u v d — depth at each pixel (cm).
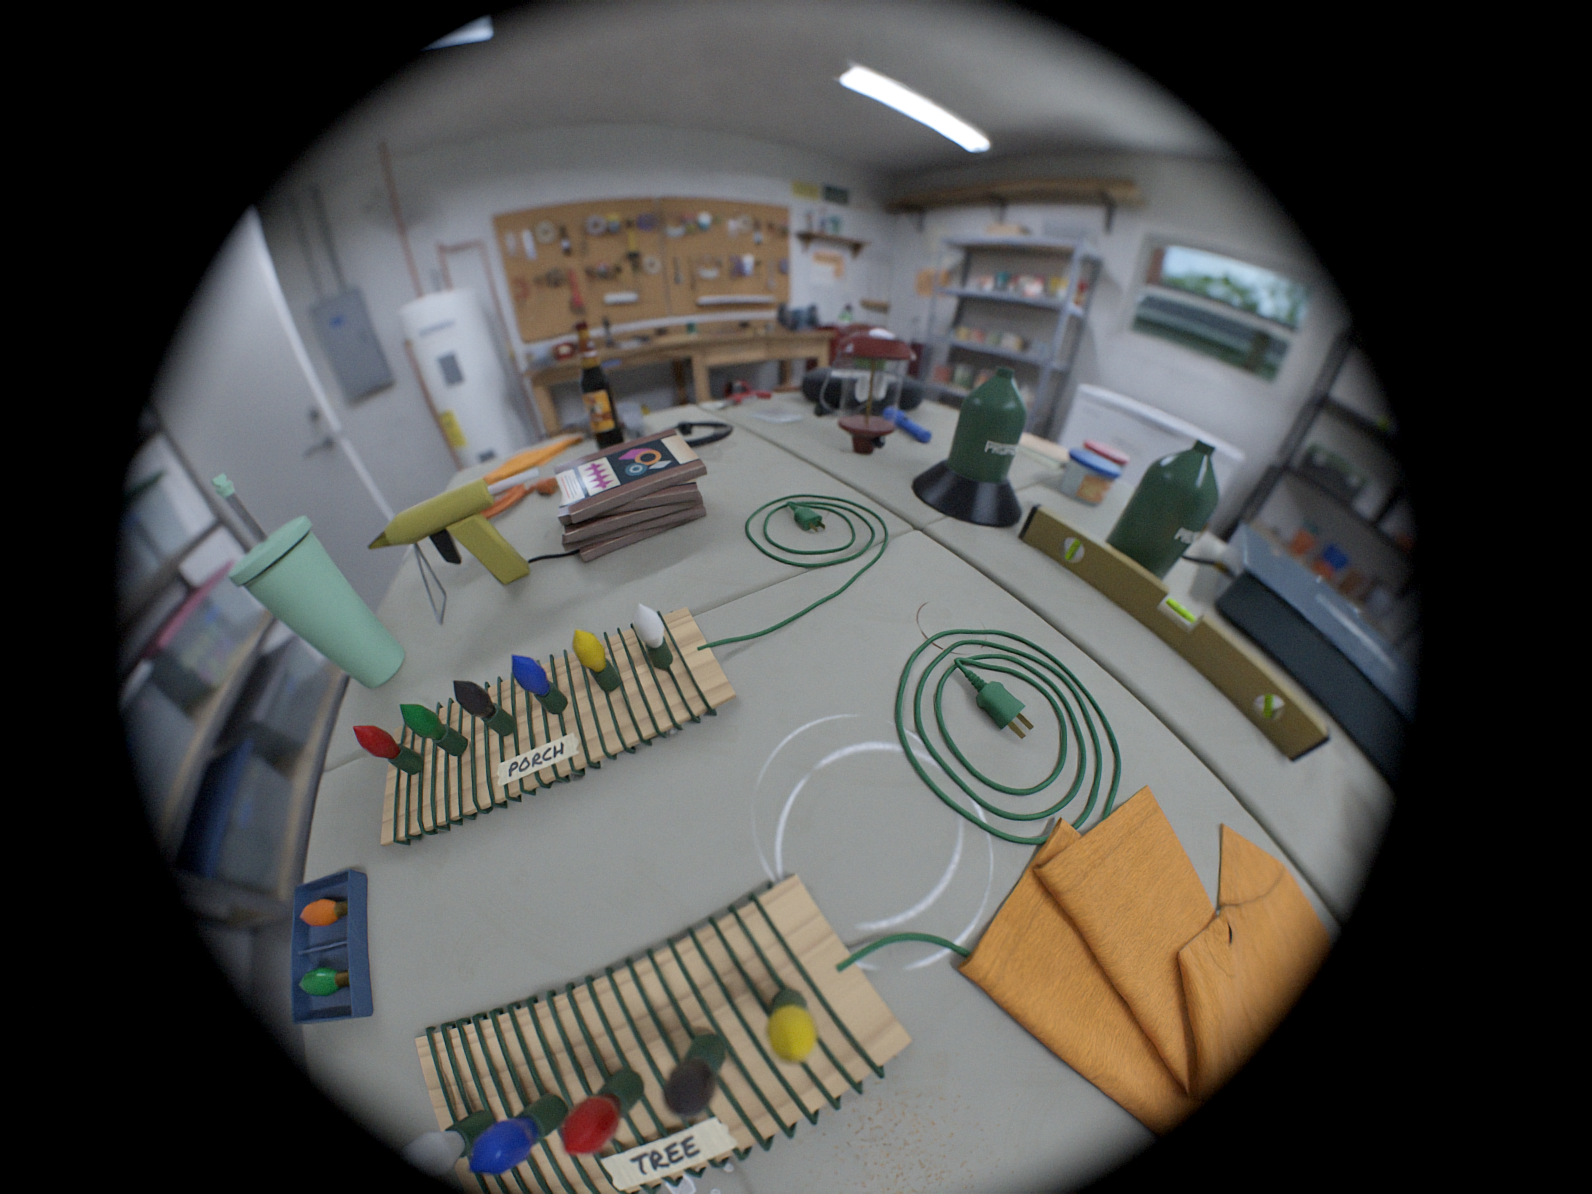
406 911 13.0
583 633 21.0
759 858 18.0
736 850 18.4
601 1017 10.5
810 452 63.1
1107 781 18.8
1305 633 18.4
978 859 16.9
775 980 12.3
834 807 20.1
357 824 16.2
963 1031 10.3
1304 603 19.3
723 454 63.4
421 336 121.5
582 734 22.1
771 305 253.5
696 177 158.2
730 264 215.2
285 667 72.1
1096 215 110.9
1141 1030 7.1
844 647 29.3
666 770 22.0
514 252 142.8
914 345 275.6
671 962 13.1
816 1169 5.9
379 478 179.6
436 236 109.8
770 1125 7.3
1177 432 116.1
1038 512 37.8
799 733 23.9
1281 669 22.0
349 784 18.3
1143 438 134.9
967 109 88.1
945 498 45.4
